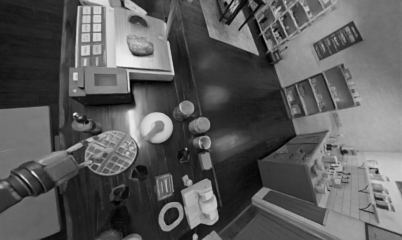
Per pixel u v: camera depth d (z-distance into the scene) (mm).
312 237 1113
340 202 1327
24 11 919
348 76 2318
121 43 428
